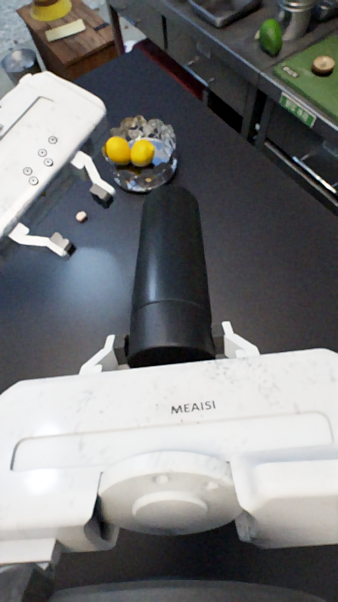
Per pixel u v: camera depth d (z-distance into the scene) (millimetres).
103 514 110
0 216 211
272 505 88
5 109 225
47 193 242
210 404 125
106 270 683
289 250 660
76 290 671
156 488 98
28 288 684
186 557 474
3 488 106
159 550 481
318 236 667
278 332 595
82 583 474
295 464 89
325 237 664
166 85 904
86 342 623
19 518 97
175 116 851
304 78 688
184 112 853
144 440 117
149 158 719
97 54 1585
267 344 588
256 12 821
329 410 115
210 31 807
